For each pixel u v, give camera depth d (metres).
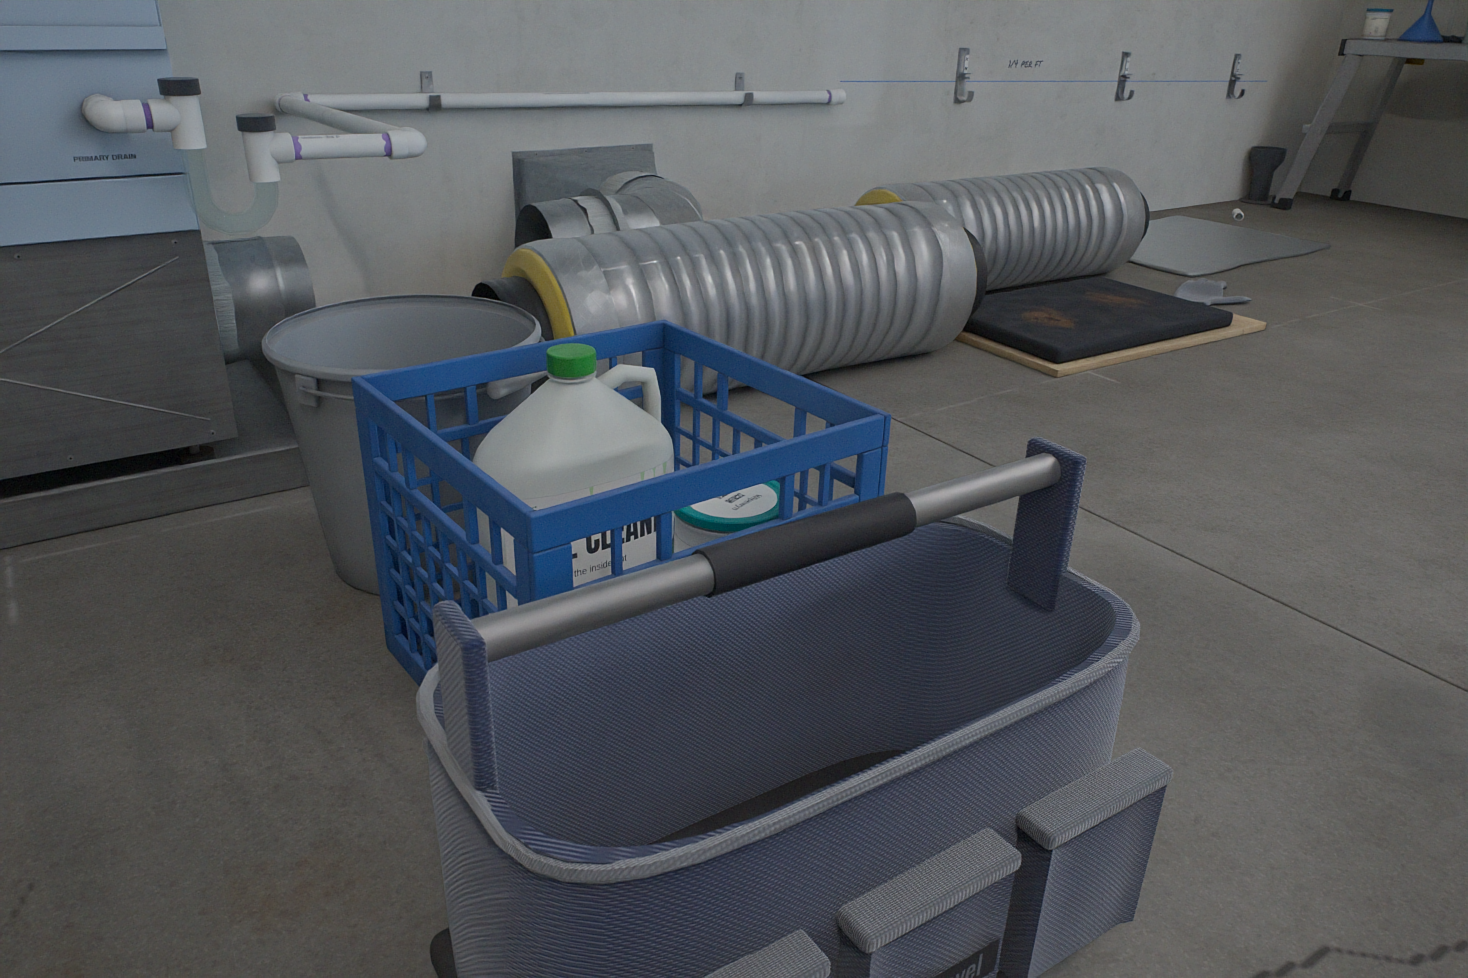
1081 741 0.639
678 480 0.754
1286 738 0.946
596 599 0.524
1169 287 2.425
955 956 0.591
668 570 0.548
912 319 1.768
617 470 0.959
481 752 0.500
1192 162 3.318
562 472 0.925
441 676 0.516
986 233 2.160
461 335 1.237
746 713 0.779
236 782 0.864
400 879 0.774
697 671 0.735
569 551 0.717
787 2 2.332
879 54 2.517
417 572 0.913
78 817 0.824
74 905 0.746
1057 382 1.808
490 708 0.494
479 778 0.505
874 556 0.786
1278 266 2.643
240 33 1.785
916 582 0.806
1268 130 3.476
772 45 2.350
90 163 1.188
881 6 2.471
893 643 0.827
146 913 0.741
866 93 2.537
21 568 1.166
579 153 2.191
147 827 0.816
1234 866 0.805
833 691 0.822
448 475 0.789
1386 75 3.339
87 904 0.747
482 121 2.060
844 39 2.448
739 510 0.895
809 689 0.807
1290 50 3.385
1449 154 3.304
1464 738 0.952
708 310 1.537
